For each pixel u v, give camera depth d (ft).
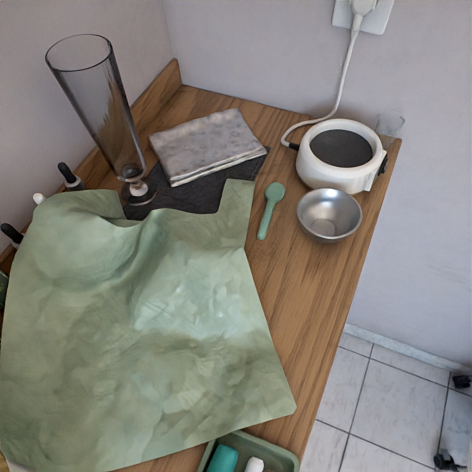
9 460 0.902
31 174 1.349
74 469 1.079
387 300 3.352
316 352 1.293
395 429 3.789
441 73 1.486
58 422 1.165
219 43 1.759
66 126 1.422
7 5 1.014
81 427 1.170
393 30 1.417
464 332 3.302
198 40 1.789
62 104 1.365
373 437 3.756
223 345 1.303
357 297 3.539
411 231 2.398
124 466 1.116
